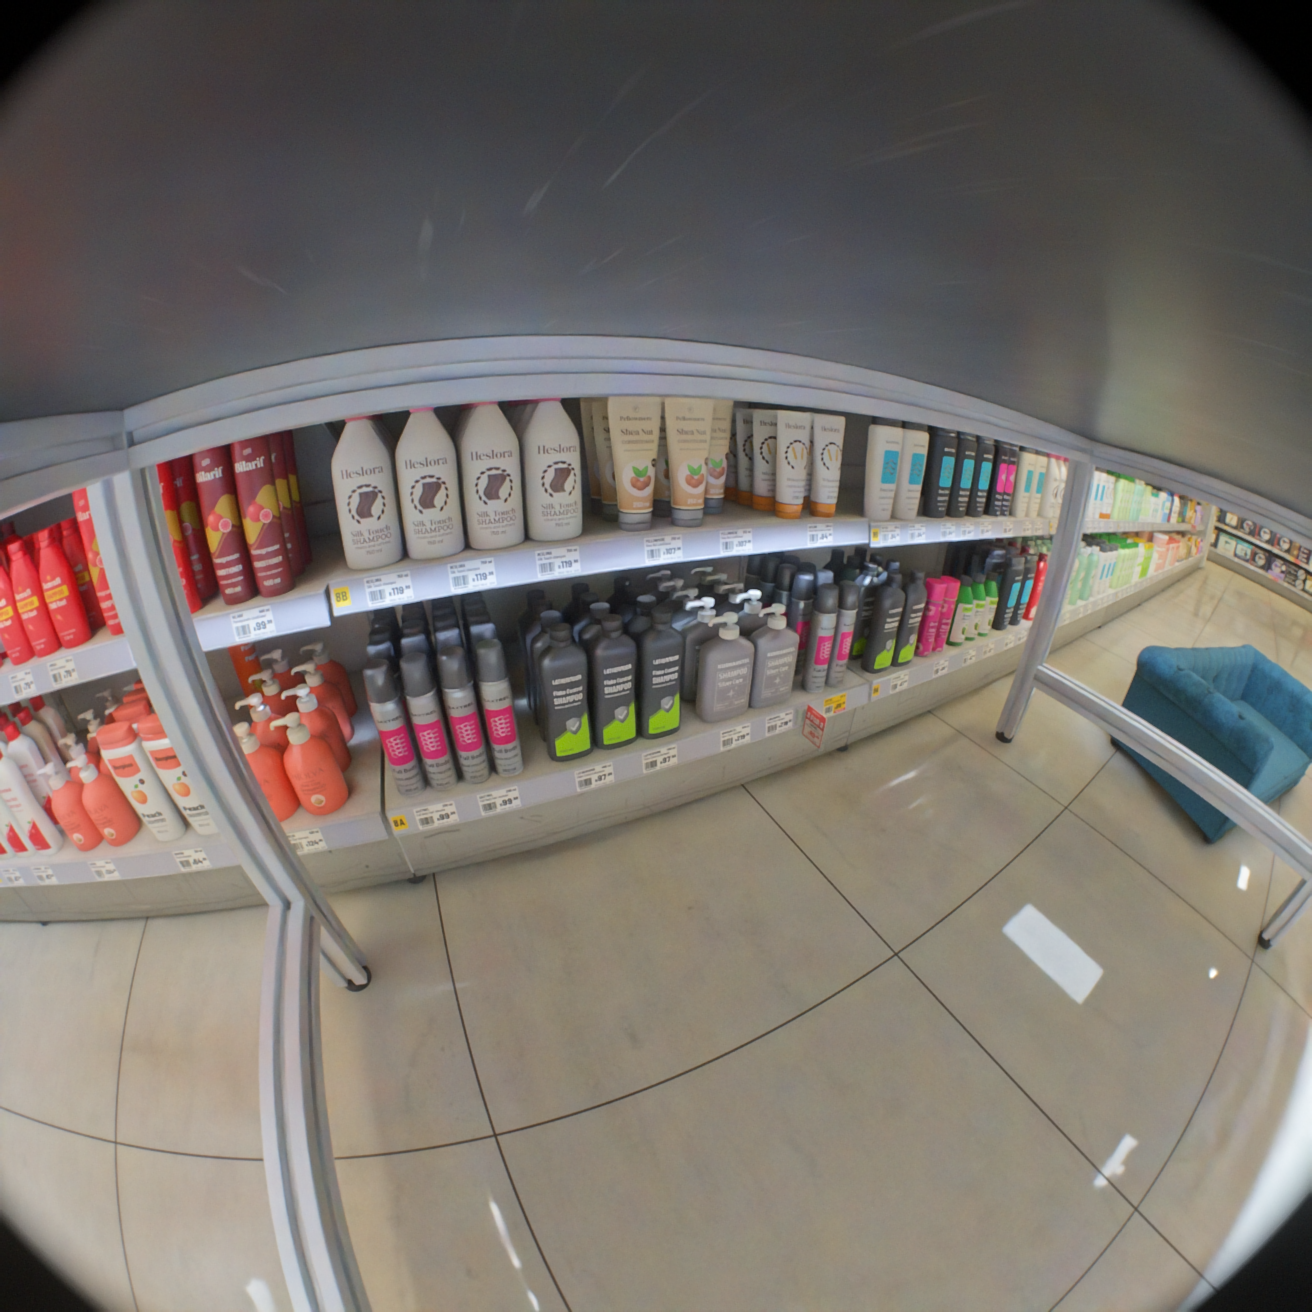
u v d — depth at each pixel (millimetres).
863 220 98
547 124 60
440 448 565
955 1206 258
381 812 639
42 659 379
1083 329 130
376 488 553
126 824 483
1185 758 600
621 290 204
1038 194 55
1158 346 106
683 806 922
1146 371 145
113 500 238
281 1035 308
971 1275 162
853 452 1283
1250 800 461
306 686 642
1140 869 635
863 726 1055
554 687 687
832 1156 360
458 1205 303
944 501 982
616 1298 216
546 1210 313
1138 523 1703
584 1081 469
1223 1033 270
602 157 75
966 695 1252
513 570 646
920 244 105
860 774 987
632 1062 495
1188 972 405
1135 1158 195
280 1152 200
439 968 599
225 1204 195
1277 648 1563
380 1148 347
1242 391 94
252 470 466
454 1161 353
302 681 776
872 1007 539
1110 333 120
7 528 373
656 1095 454
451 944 638
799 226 110
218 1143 269
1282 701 713
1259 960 331
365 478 538
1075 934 562
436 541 607
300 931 410
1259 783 563
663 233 126
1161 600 2168
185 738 330
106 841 469
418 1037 497
